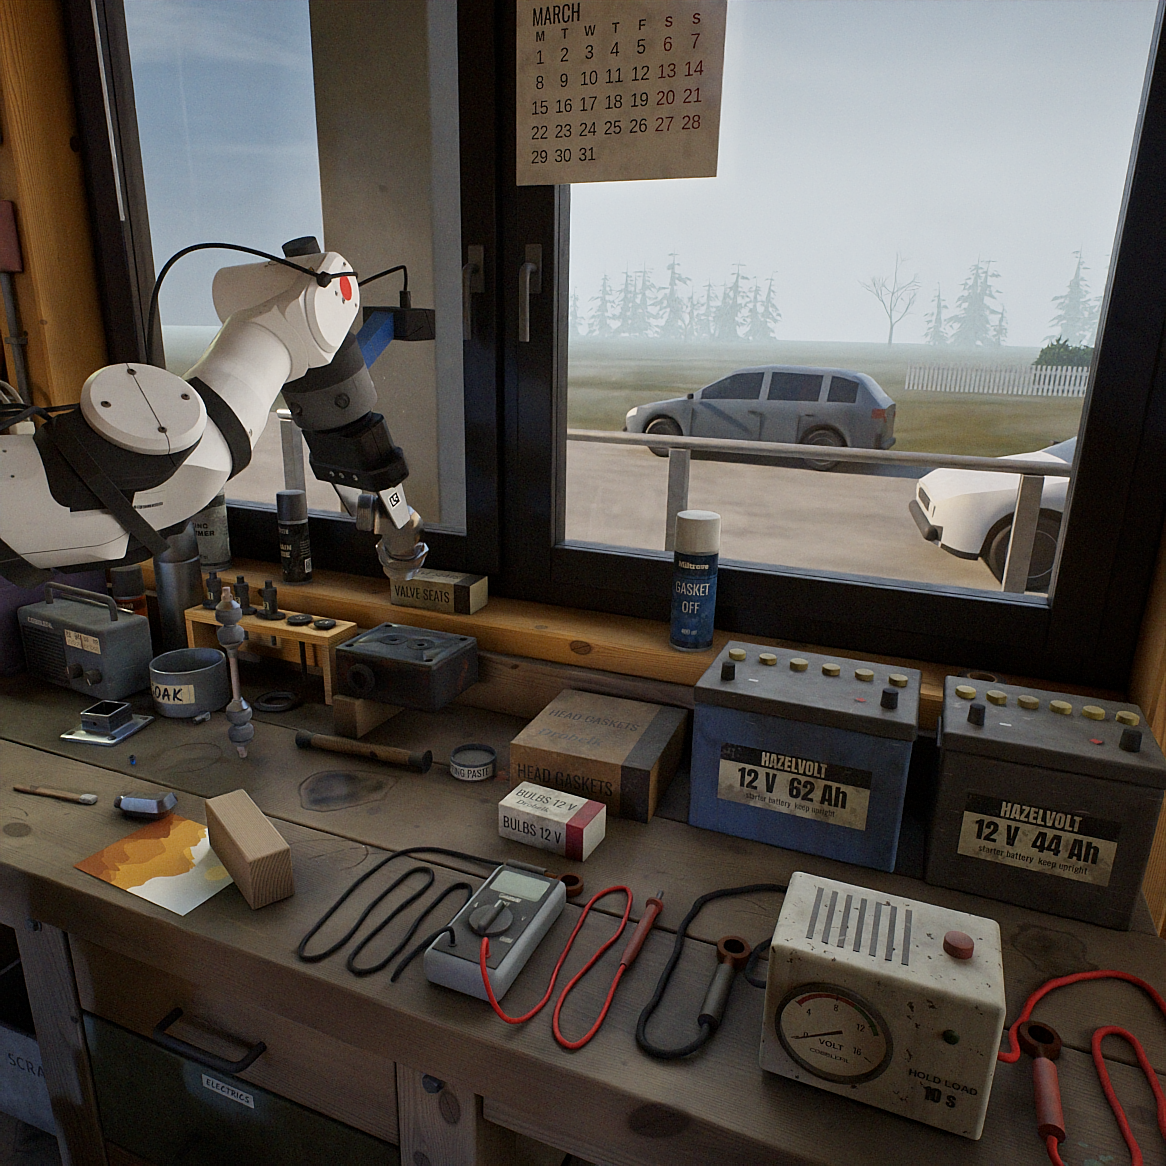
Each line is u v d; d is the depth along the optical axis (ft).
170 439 1.905
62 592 5.007
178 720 4.306
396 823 3.461
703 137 3.727
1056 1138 2.116
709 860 3.265
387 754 3.879
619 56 3.775
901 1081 2.157
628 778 3.469
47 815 3.461
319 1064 2.937
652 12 3.678
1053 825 2.911
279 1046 2.998
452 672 4.083
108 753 3.964
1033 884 2.991
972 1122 2.110
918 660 4.081
